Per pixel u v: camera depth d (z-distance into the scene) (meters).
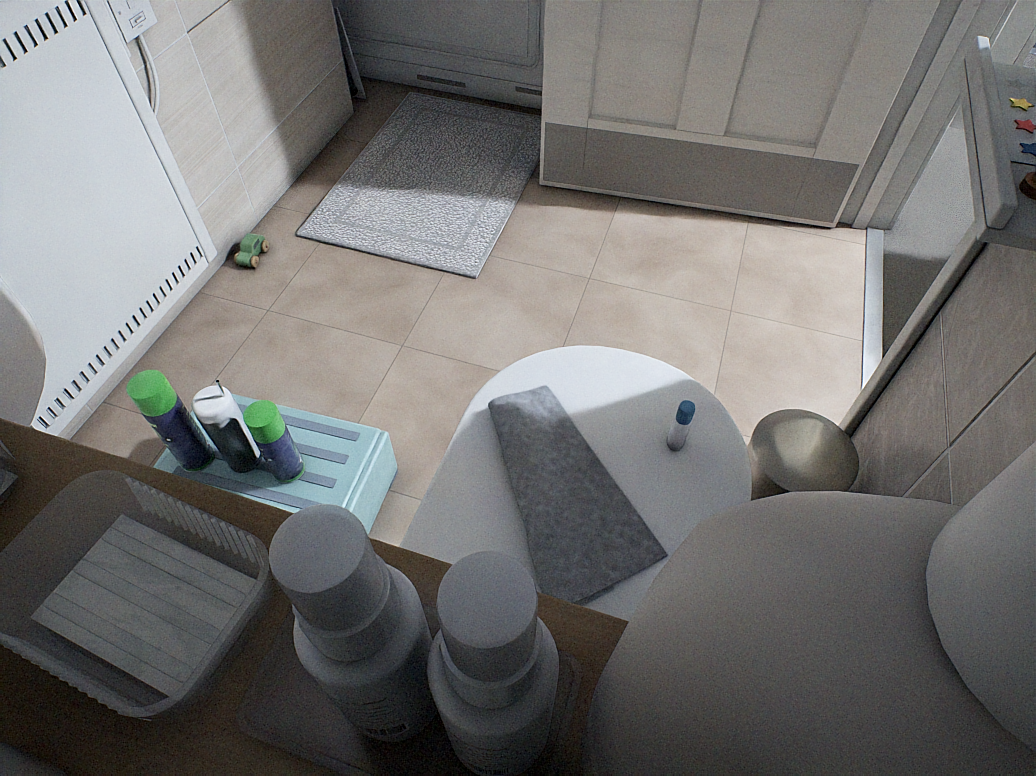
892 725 0.076
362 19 2.028
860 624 0.080
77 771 0.234
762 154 1.620
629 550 0.729
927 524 0.086
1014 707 0.066
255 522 0.291
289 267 1.647
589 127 1.670
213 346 1.494
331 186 1.840
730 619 0.089
